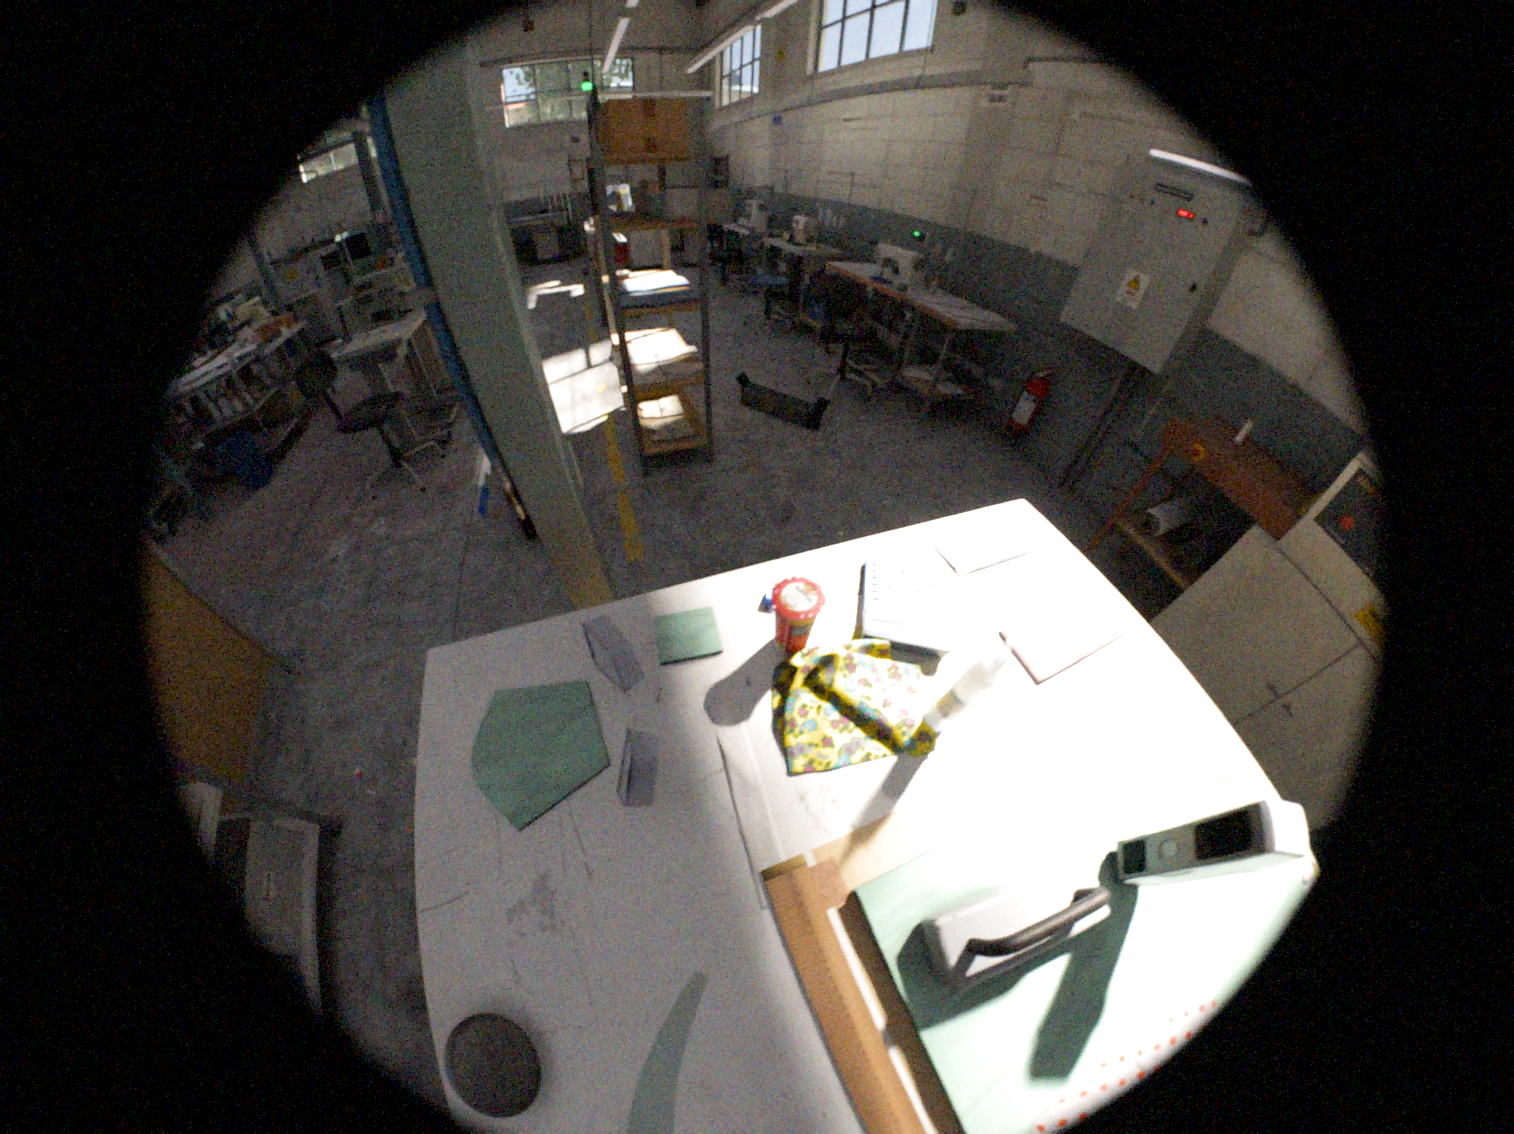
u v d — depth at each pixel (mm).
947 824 436
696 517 2020
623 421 2610
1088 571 720
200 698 817
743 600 636
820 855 414
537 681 528
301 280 3736
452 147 243
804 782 466
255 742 1007
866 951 351
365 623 1504
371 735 1207
